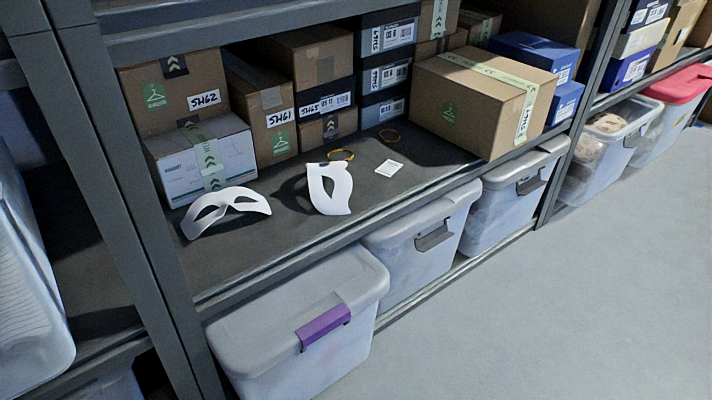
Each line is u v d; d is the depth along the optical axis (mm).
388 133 1181
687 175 1841
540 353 1193
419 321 1270
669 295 1351
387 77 1150
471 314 1290
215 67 918
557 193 1520
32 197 959
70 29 446
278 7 575
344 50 1039
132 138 537
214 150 914
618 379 1138
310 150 1113
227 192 886
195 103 927
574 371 1153
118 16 478
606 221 1614
